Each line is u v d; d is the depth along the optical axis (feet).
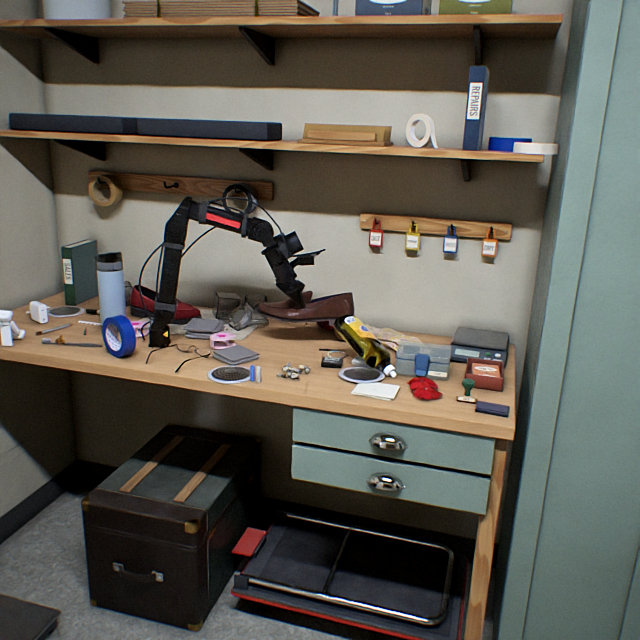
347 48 6.420
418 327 7.016
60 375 8.399
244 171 7.092
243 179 7.122
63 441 8.620
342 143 5.907
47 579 7.099
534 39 5.925
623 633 5.356
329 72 6.535
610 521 5.145
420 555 7.119
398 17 5.352
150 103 7.188
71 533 7.893
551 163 6.135
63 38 6.611
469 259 6.654
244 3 5.736
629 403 4.844
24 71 7.177
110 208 7.710
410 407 5.144
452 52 6.154
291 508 8.152
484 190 6.421
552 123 6.076
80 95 7.408
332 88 6.571
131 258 7.819
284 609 6.786
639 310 4.641
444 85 6.256
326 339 6.693
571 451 5.077
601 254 4.609
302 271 7.224
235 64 6.789
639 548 5.112
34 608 6.405
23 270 7.522
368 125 5.921
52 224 7.914
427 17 5.289
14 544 7.655
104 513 6.319
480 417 5.011
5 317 6.062
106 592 6.616
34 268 7.697
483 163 6.353
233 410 8.007
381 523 7.831
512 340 6.759
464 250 6.643
